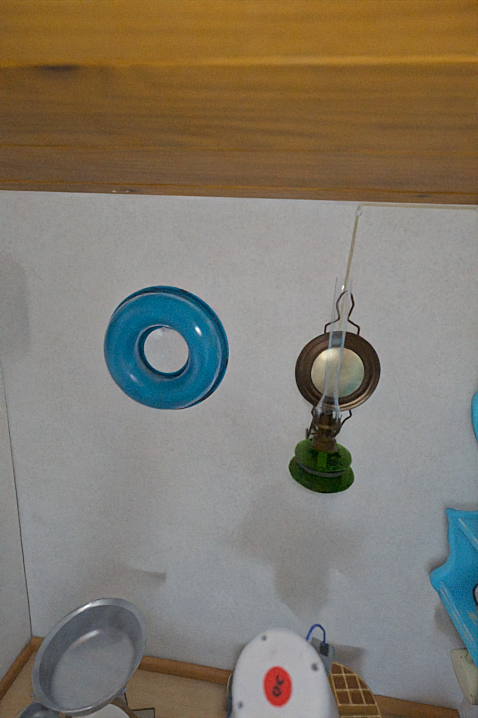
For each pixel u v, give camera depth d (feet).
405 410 1.975
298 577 2.323
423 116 0.899
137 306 1.815
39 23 0.651
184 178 1.537
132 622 2.119
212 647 2.550
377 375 1.894
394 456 2.045
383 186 1.488
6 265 2.053
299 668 1.084
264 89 0.820
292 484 2.164
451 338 1.855
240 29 0.637
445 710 2.397
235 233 1.857
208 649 2.559
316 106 0.881
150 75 0.791
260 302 1.925
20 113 1.012
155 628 2.578
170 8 0.598
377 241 1.787
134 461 2.258
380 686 2.451
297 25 0.619
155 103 0.912
